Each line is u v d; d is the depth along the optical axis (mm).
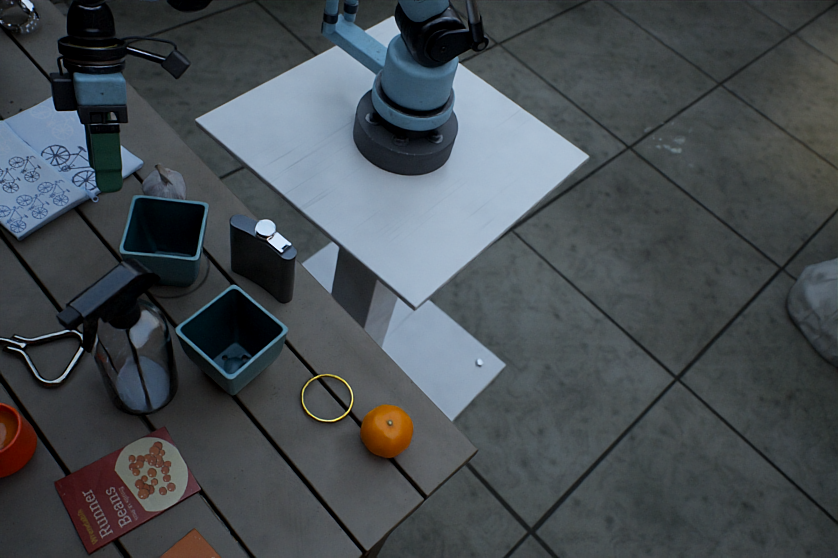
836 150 2595
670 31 2833
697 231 2220
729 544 1652
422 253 1011
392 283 972
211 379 841
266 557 742
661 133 2461
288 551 749
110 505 738
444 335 1813
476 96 1227
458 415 1710
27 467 748
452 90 1067
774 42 2933
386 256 996
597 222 2161
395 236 1020
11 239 897
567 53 2621
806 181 2461
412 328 1807
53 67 1076
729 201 2328
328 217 1016
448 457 841
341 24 1127
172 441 787
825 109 2729
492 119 1201
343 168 1075
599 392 1821
